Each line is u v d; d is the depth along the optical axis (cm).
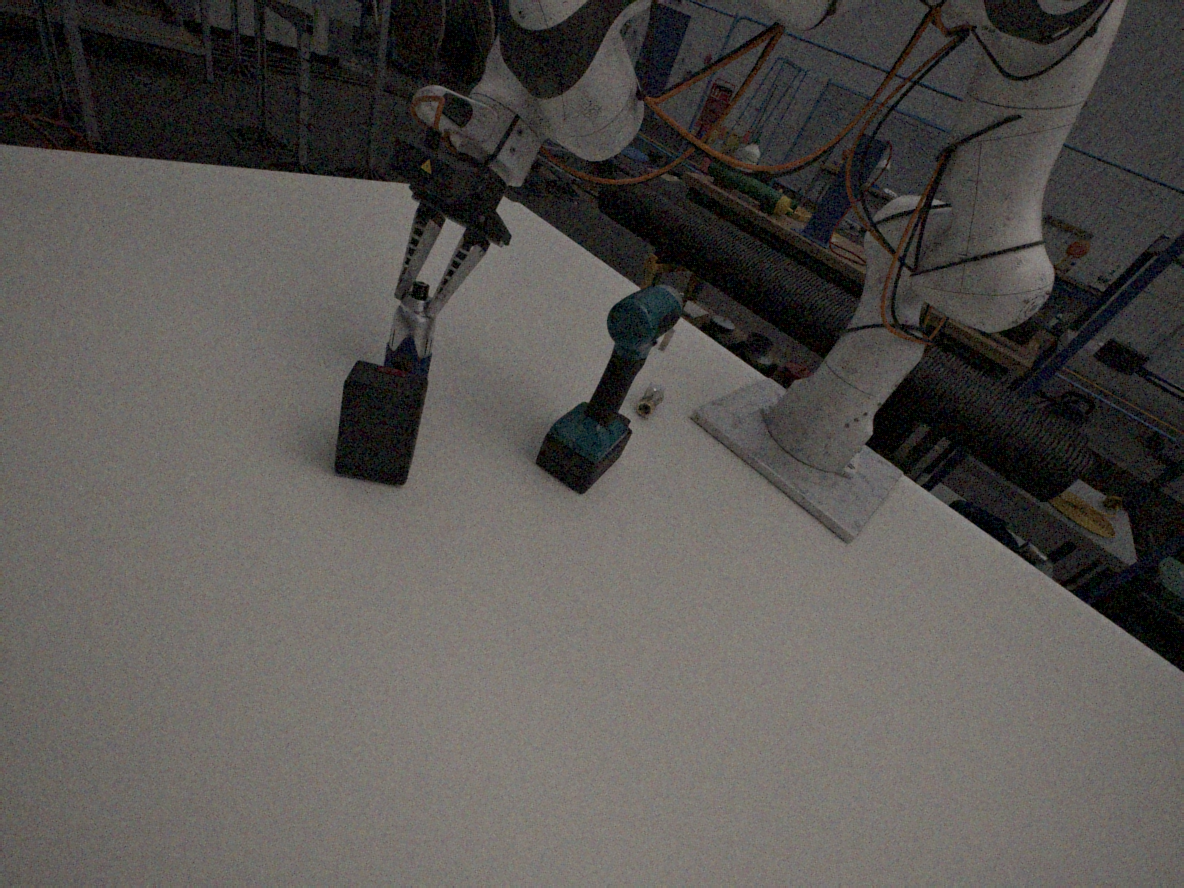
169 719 34.0
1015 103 54.1
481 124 53.3
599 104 49.1
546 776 39.2
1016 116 54.5
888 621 66.1
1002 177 58.5
